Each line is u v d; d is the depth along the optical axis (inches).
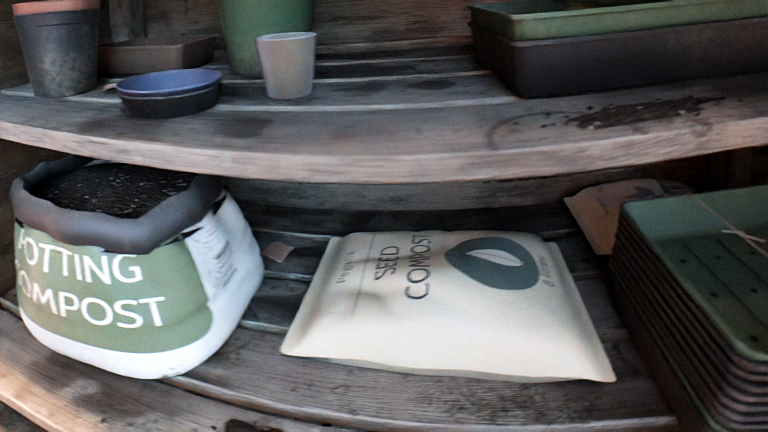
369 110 13.64
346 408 11.61
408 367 13.24
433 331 12.64
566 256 18.07
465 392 11.38
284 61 15.89
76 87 18.91
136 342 12.76
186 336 13.36
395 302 14.27
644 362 10.03
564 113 10.20
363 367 13.67
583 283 15.57
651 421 7.83
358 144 10.50
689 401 6.88
